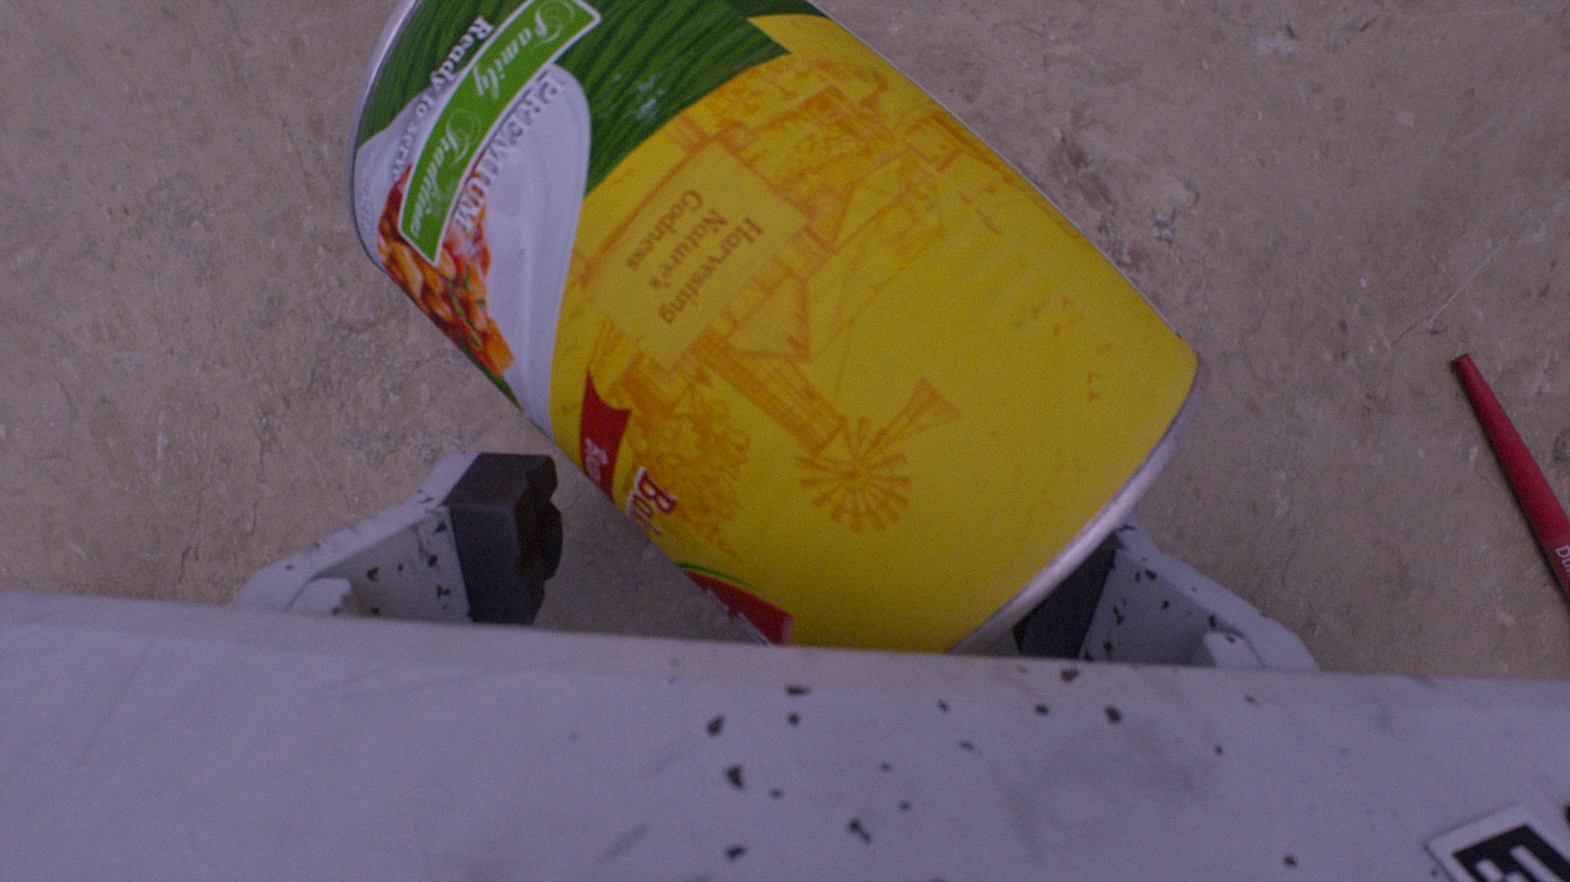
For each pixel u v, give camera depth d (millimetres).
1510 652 150
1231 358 143
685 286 74
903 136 75
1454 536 147
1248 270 140
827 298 73
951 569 78
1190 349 89
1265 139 135
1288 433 145
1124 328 79
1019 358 74
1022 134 138
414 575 83
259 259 145
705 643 57
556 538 104
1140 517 149
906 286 73
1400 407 143
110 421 152
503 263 79
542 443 150
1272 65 132
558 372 85
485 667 51
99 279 146
